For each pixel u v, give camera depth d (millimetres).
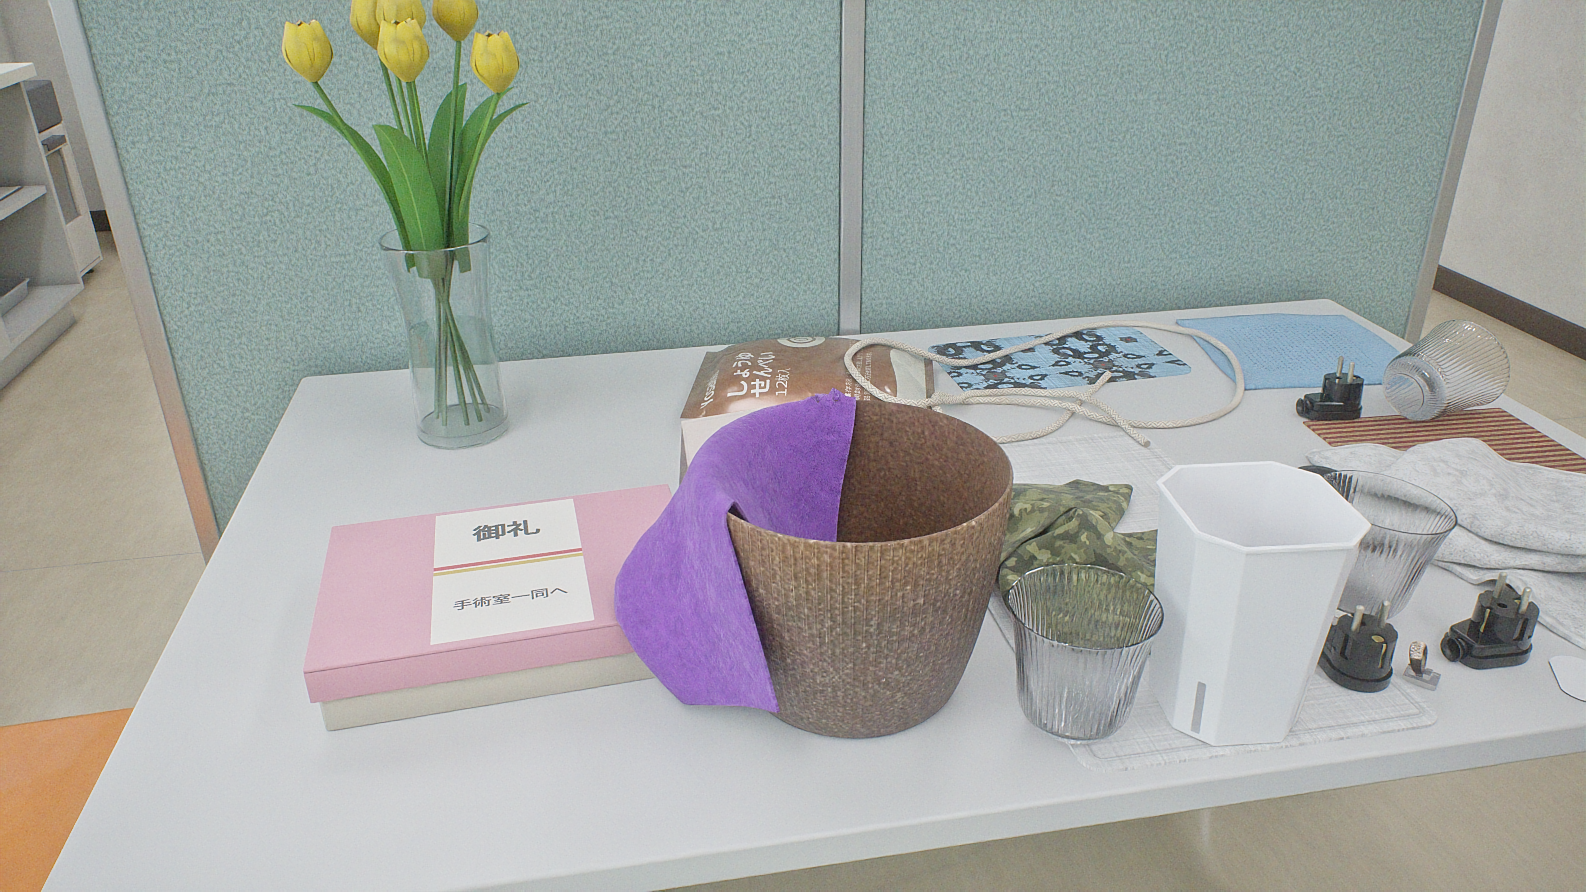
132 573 2192
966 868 1519
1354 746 692
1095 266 1356
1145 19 1239
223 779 678
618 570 783
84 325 3430
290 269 1191
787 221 1265
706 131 1207
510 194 1198
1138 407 1134
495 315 1251
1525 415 1107
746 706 678
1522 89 3185
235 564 891
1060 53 1238
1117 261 1358
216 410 1242
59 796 1049
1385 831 1569
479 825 642
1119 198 1324
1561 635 787
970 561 642
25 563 2229
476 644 710
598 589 762
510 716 726
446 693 723
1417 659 736
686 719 721
